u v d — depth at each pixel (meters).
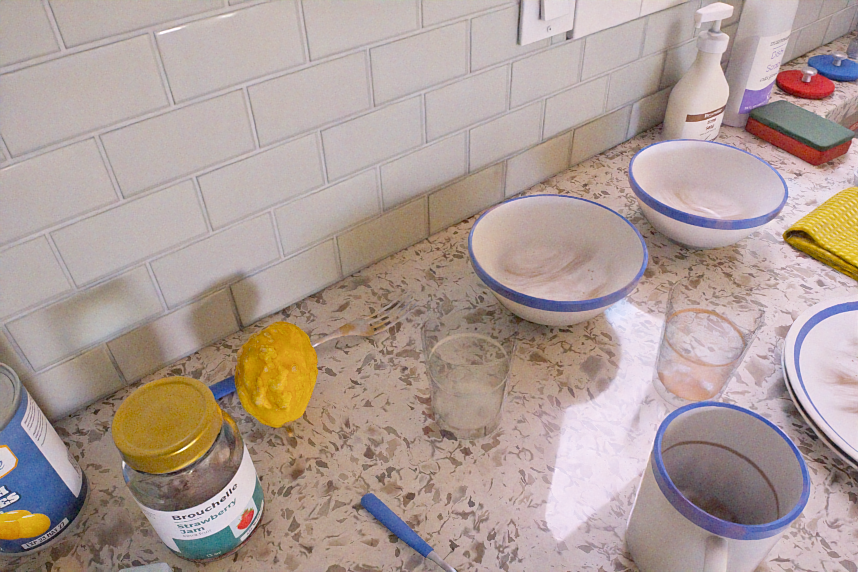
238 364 0.449
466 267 0.611
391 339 0.542
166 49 0.391
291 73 0.455
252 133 0.461
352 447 0.461
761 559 0.337
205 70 0.414
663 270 0.600
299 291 0.572
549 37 0.602
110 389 0.498
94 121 0.387
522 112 0.635
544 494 0.428
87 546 0.406
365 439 0.466
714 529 0.311
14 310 0.415
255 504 0.399
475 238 0.555
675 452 0.388
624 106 0.746
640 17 0.676
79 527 0.417
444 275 0.603
